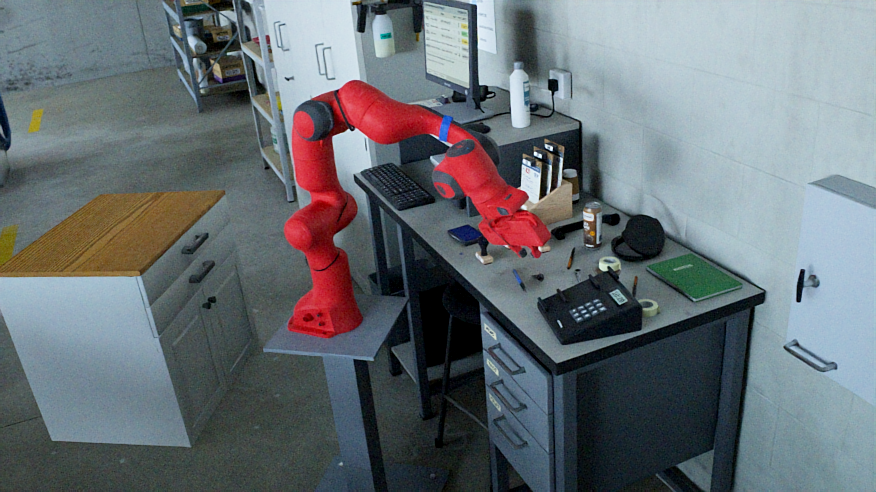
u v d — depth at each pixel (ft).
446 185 5.755
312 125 6.138
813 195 5.213
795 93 5.519
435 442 9.420
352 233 12.945
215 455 9.639
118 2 32.234
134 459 9.682
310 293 7.362
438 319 9.882
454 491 8.734
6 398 11.153
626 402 6.406
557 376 5.879
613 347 5.792
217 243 10.663
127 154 22.017
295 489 8.971
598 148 8.130
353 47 10.234
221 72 26.753
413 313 9.253
